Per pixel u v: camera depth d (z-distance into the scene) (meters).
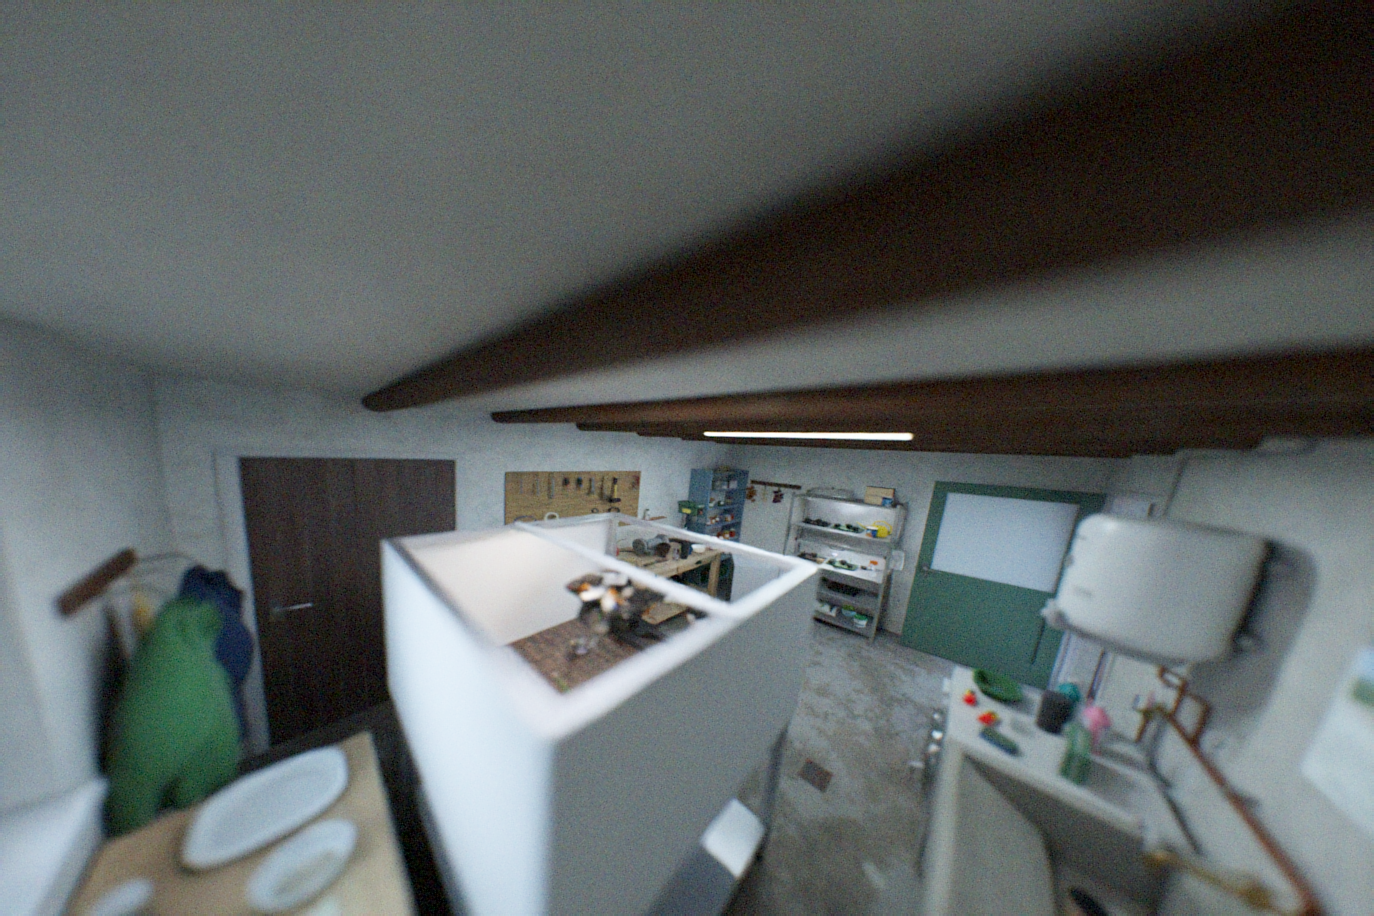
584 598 1.243
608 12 0.140
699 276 0.280
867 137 0.188
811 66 0.155
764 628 0.910
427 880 1.261
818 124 0.182
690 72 0.161
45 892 0.552
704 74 0.161
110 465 0.978
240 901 0.697
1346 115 0.114
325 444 1.690
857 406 0.785
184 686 0.854
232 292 0.462
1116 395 0.536
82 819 0.649
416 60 0.162
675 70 0.160
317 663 1.818
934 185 0.177
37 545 0.686
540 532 1.390
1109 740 1.288
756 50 0.150
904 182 0.184
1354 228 0.141
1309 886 0.715
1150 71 0.131
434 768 0.852
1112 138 0.141
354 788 0.931
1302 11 0.111
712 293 0.280
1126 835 0.954
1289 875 0.706
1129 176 0.142
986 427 1.095
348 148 0.215
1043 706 1.330
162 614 0.832
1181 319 0.379
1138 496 1.828
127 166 0.242
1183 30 0.129
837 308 0.247
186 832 0.809
